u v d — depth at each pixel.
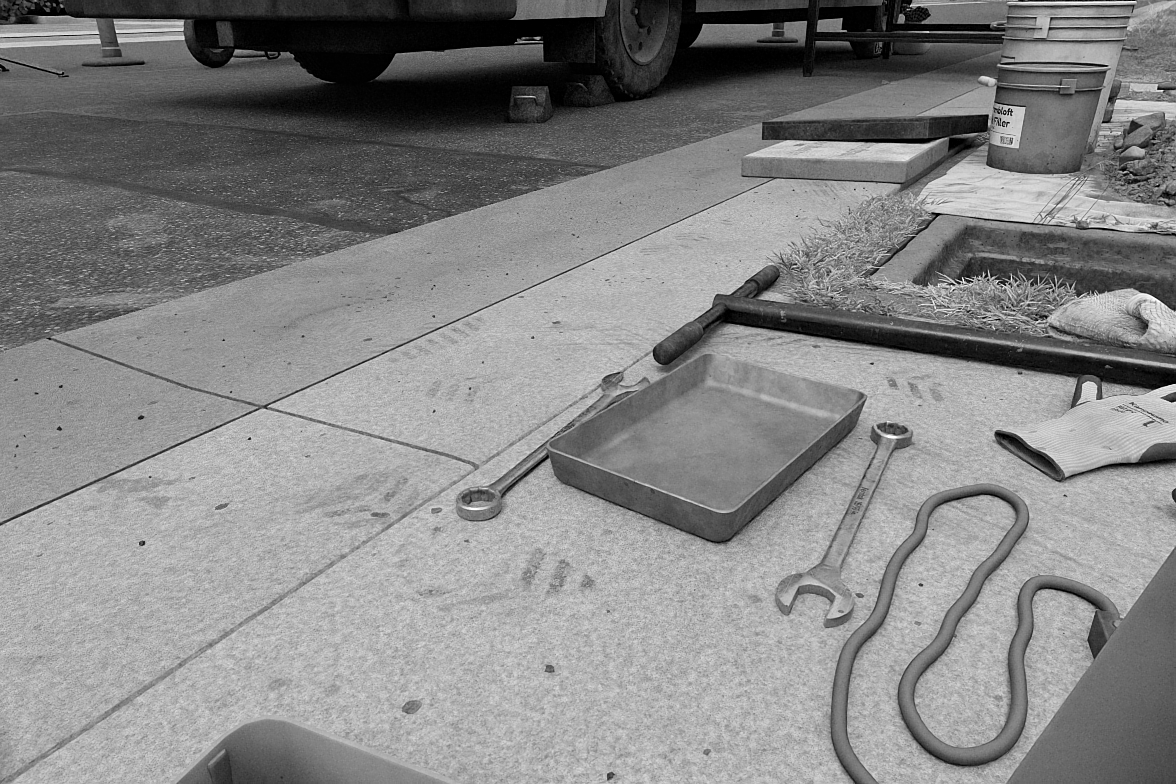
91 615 0.596
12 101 3.783
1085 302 1.030
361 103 3.637
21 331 1.146
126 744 0.489
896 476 0.755
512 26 3.517
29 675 0.542
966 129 2.339
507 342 1.074
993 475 0.755
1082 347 0.931
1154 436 0.764
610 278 1.322
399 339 1.106
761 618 0.583
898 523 0.687
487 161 2.321
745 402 0.887
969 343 0.975
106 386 0.988
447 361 1.023
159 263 1.438
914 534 0.658
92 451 0.841
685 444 0.805
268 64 5.875
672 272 1.336
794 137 2.304
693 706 0.511
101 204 1.859
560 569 0.635
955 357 1.002
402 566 0.640
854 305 1.131
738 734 0.492
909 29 5.791
